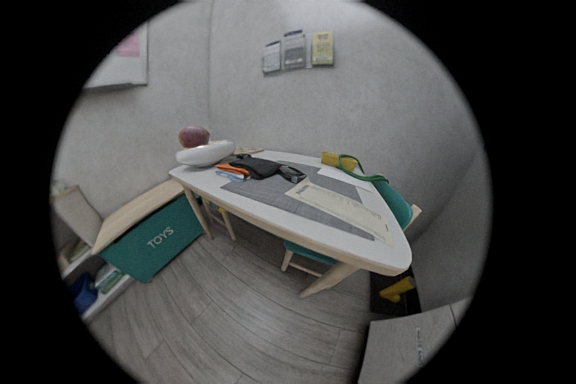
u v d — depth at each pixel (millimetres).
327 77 266
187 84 395
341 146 433
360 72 177
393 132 249
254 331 273
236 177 221
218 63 376
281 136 565
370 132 318
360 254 84
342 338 206
